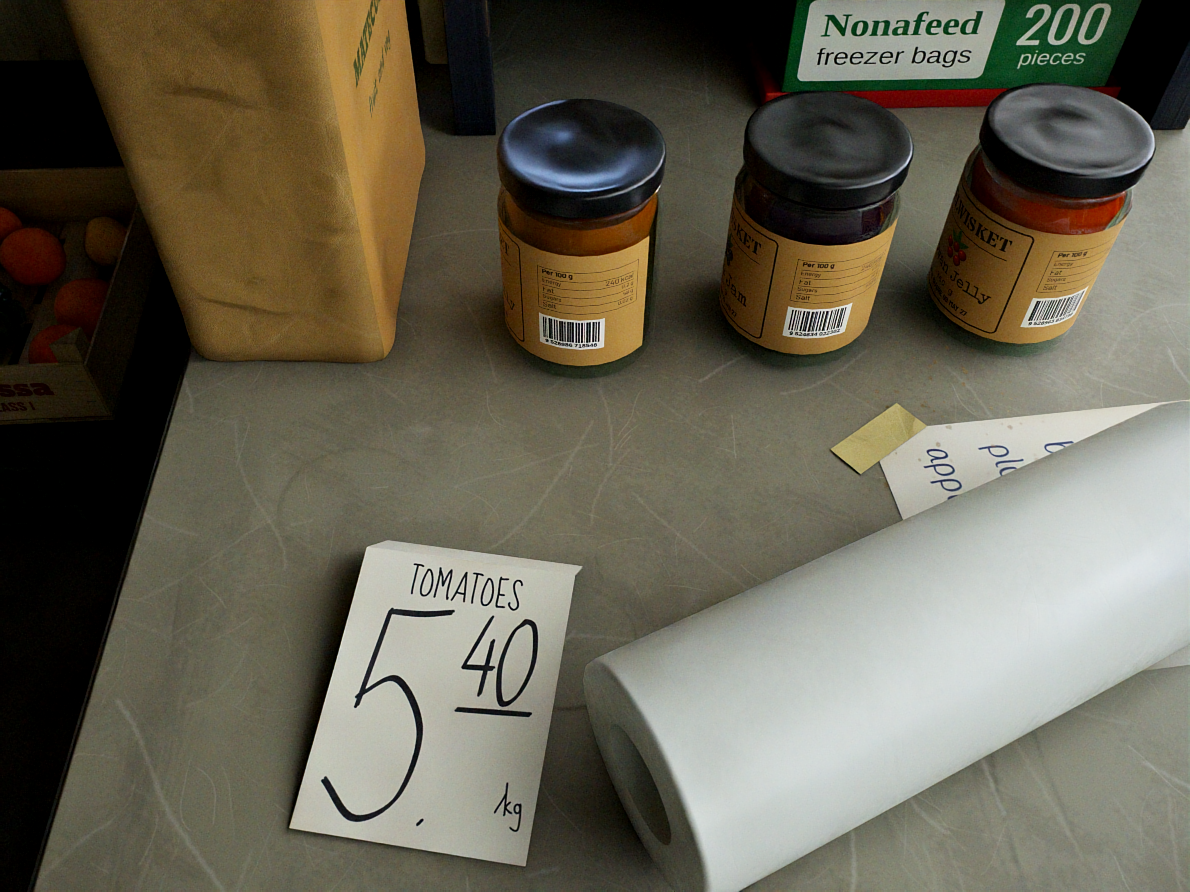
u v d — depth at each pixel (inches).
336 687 15.13
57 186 59.95
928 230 22.58
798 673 12.28
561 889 13.81
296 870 13.92
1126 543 13.61
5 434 52.75
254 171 16.54
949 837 14.31
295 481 18.04
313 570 16.90
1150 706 15.58
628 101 25.57
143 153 16.21
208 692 15.52
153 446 58.93
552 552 17.18
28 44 81.01
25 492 56.79
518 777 14.48
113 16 14.54
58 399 51.14
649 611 16.50
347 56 16.25
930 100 25.41
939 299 20.24
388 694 15.07
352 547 17.19
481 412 19.10
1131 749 15.15
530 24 27.82
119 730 15.13
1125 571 13.47
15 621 55.48
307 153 16.22
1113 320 20.86
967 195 18.64
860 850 14.18
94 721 15.21
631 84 26.05
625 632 16.25
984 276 18.99
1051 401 19.45
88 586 56.90
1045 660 13.05
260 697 15.48
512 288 18.64
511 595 15.72
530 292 18.24
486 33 22.61
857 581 13.20
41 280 57.06
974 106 25.63
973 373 19.88
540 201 16.67
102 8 14.44
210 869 13.91
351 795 14.39
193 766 14.80
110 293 52.75
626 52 27.00
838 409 19.26
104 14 14.51
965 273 19.30
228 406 19.11
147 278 57.96
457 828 14.17
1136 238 22.50
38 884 13.76
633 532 17.45
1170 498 14.00
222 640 16.07
